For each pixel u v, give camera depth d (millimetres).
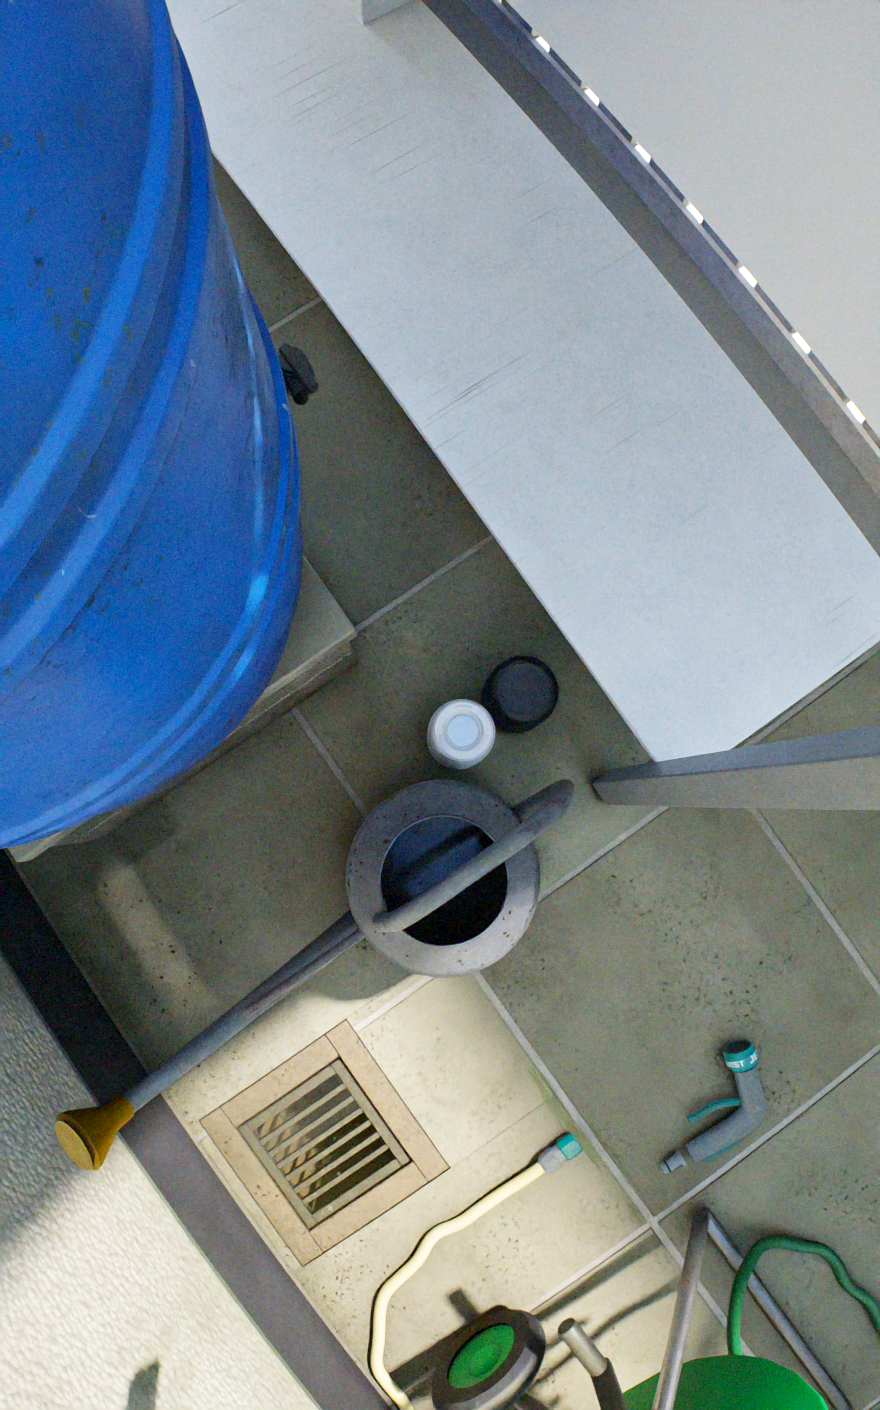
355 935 932
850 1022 1140
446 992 1143
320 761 1179
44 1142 833
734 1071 1106
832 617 970
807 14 193
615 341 1008
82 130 250
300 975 922
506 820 933
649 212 330
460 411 997
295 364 812
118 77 268
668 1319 1091
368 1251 1101
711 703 958
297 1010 1139
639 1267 1100
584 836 1168
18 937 1049
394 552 1214
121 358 298
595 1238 1105
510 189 1032
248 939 1150
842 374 270
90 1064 1010
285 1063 1132
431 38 1061
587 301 1014
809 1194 1111
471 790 942
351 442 1233
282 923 1153
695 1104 1126
